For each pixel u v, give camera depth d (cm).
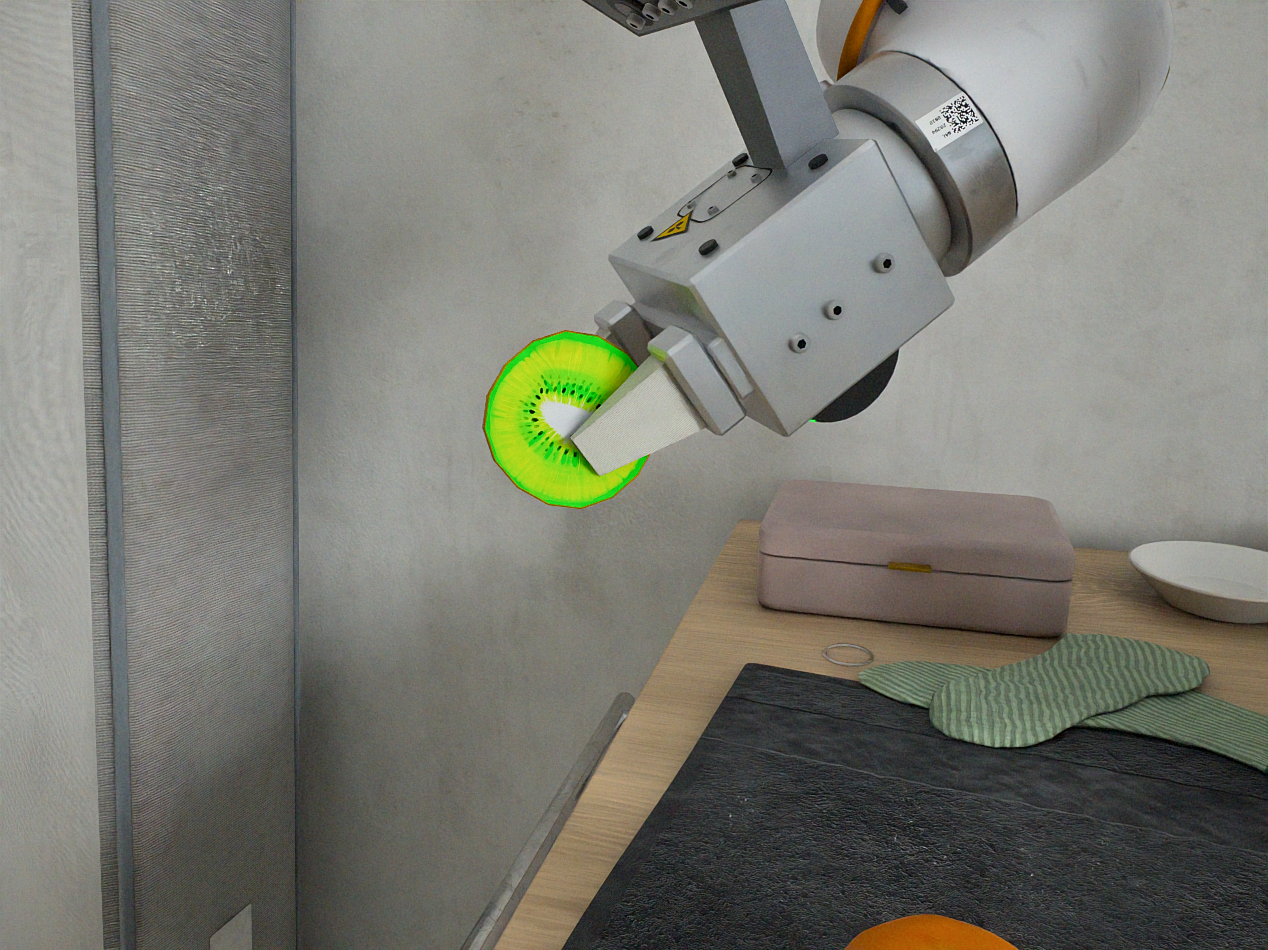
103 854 67.0
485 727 93.7
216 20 69.3
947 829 39.2
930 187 31.6
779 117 31.3
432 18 79.0
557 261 81.0
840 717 47.9
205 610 72.5
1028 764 43.8
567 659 89.7
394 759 97.4
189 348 68.8
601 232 79.5
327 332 88.2
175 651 69.5
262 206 75.3
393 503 90.6
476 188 81.4
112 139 61.6
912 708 48.8
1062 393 73.3
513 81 78.5
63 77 60.5
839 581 59.7
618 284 80.2
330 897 103.9
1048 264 71.5
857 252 30.4
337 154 83.9
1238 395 70.3
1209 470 71.9
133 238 63.3
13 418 63.9
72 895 67.6
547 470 31.7
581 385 31.7
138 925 68.6
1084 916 34.3
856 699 49.7
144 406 65.2
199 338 69.8
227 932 77.6
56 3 59.9
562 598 88.3
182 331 68.0
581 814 40.7
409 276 84.8
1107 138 32.9
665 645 86.7
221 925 77.0
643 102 76.2
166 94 64.9
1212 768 43.6
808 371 31.1
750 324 30.0
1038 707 47.3
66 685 66.2
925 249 31.1
